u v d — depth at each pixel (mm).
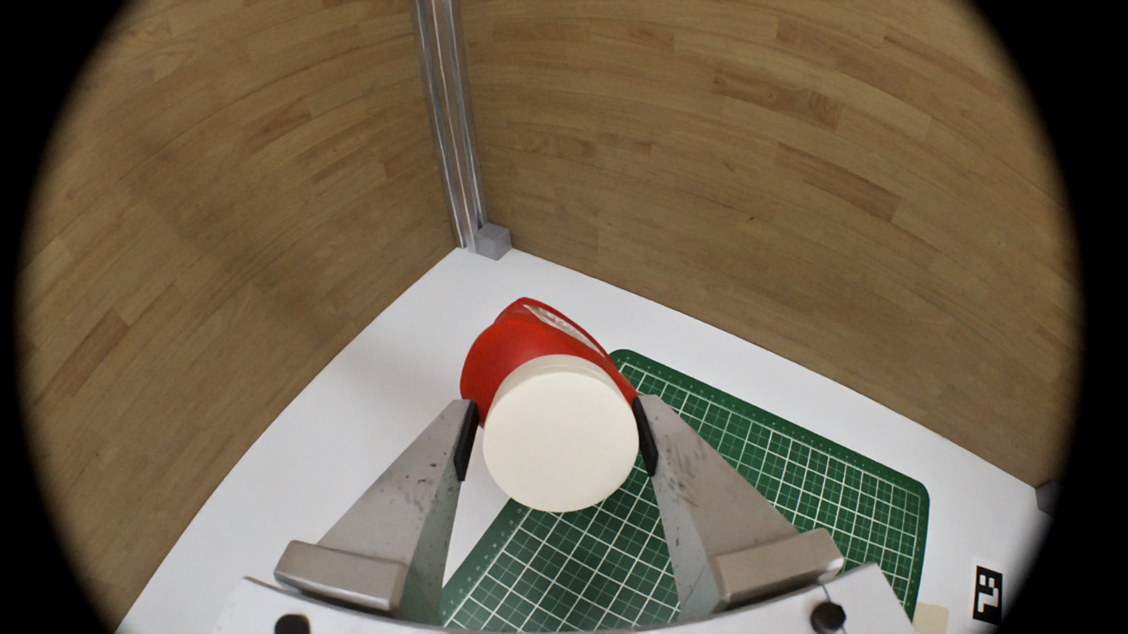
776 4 174
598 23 263
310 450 342
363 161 354
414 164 418
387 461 338
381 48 296
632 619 237
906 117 166
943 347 248
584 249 475
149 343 203
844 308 312
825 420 341
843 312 315
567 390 107
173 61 132
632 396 139
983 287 185
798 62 198
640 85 290
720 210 334
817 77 196
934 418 294
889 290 265
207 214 224
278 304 329
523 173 440
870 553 232
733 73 237
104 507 157
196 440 268
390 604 52
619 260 455
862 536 246
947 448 283
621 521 294
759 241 330
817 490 289
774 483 301
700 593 62
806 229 290
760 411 354
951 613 155
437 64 335
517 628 236
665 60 260
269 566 252
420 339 440
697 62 247
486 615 243
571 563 272
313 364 399
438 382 399
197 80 159
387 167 386
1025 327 160
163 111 146
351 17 247
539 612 245
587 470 111
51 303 105
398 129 372
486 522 300
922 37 116
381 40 290
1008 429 211
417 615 60
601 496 112
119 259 157
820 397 360
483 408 135
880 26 134
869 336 309
